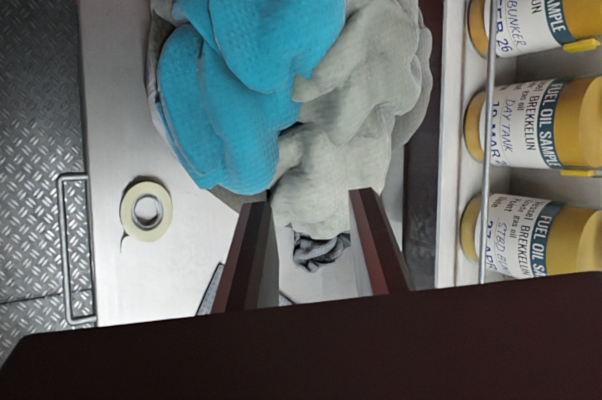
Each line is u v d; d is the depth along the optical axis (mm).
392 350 53
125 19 431
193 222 485
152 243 465
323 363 53
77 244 1216
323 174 276
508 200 372
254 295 86
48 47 1137
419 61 313
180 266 482
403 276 82
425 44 313
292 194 288
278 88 248
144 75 401
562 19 312
